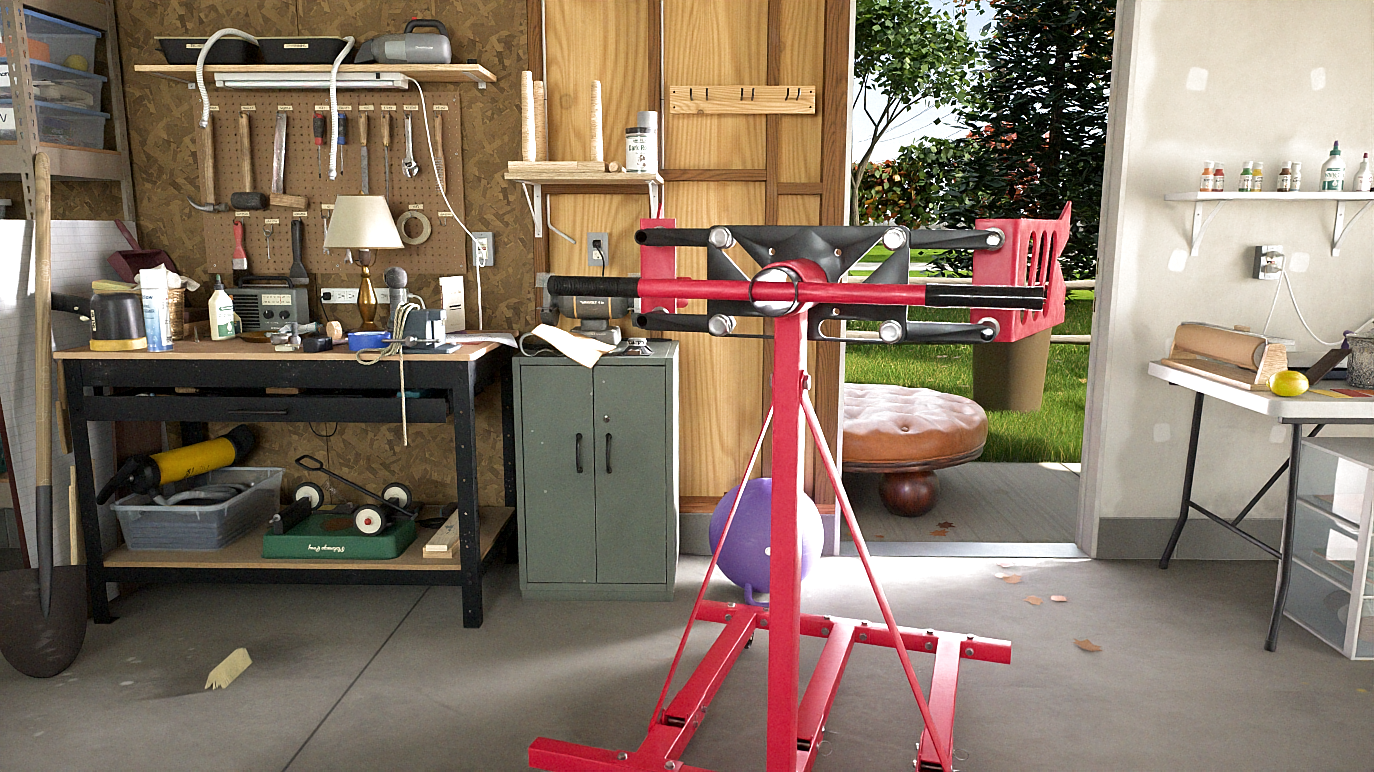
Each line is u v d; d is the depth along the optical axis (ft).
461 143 10.319
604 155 10.602
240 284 10.160
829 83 10.137
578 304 9.939
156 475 9.527
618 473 9.463
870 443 11.985
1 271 8.448
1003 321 5.641
